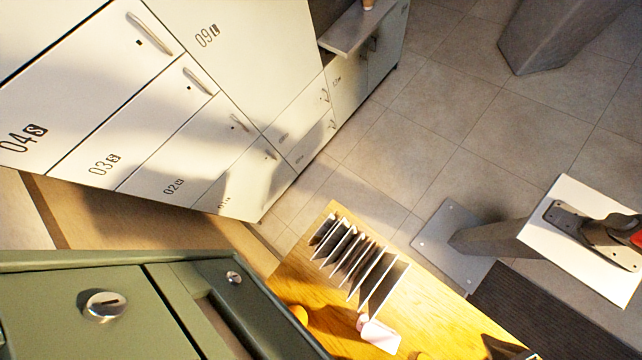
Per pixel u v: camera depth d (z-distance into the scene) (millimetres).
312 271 554
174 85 546
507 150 1344
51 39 363
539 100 1420
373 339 444
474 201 1274
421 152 1430
